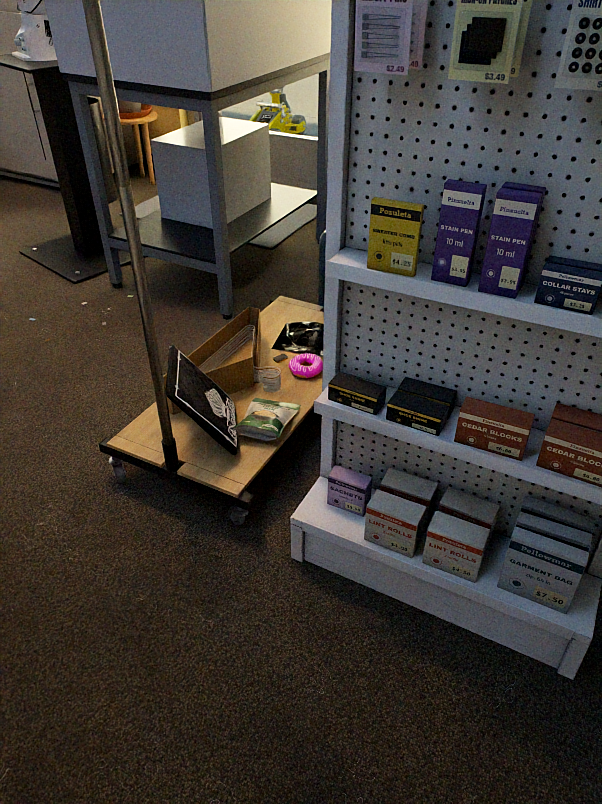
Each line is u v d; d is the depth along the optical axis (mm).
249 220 2570
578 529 1196
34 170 3478
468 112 943
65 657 1293
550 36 848
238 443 1625
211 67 1863
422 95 960
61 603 1394
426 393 1197
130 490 1668
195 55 1854
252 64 2035
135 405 1963
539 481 1089
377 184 1068
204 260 2281
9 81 3221
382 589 1402
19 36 2365
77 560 1486
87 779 1113
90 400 1984
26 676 1262
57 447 1807
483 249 1042
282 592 1412
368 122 1020
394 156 1029
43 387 2041
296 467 1735
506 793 1093
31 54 2345
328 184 1089
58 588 1425
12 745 1159
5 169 3607
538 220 961
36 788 1103
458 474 1329
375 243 1053
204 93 1912
